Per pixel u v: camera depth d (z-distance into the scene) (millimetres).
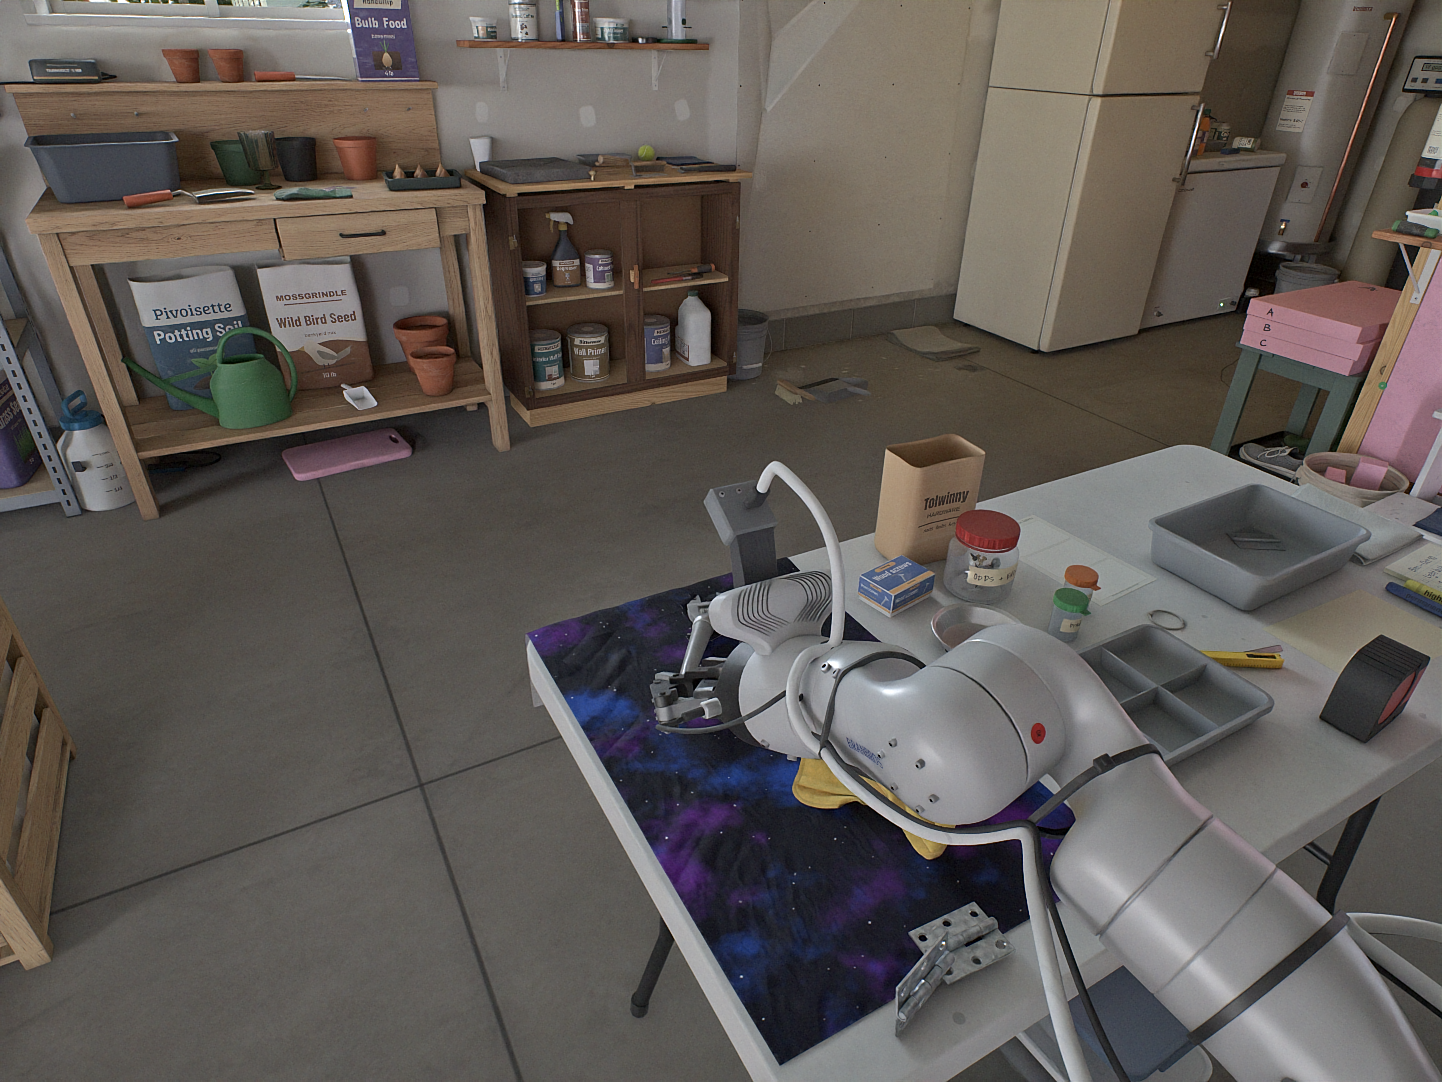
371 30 2747
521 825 1697
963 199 4371
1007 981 651
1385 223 4748
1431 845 1697
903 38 3796
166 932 1484
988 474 3089
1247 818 792
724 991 641
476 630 2239
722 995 642
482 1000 1392
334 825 1688
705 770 828
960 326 4641
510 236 2962
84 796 1739
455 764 1833
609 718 888
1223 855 326
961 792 363
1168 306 4586
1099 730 377
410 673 2086
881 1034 615
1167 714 906
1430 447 2578
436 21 2926
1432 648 1019
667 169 3269
